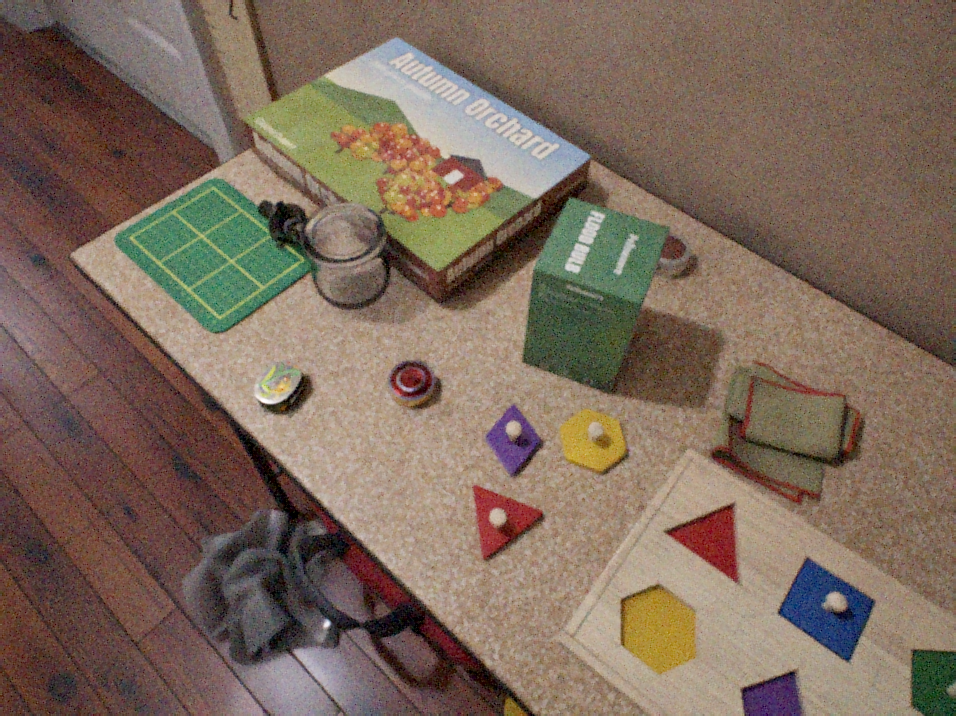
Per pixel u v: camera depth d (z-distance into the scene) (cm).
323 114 73.2
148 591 120.3
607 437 57.4
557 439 58.0
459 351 62.9
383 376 61.3
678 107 69.1
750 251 70.6
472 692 112.2
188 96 179.9
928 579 52.0
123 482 131.6
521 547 52.8
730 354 63.3
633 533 52.3
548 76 78.5
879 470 57.0
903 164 57.5
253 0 112.5
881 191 60.2
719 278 68.4
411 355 62.6
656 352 63.3
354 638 116.5
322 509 55.1
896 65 53.3
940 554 53.1
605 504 54.9
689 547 52.5
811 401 58.0
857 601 49.8
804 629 48.6
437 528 53.5
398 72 77.6
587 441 57.1
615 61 70.9
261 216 71.7
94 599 119.4
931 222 58.9
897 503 55.4
